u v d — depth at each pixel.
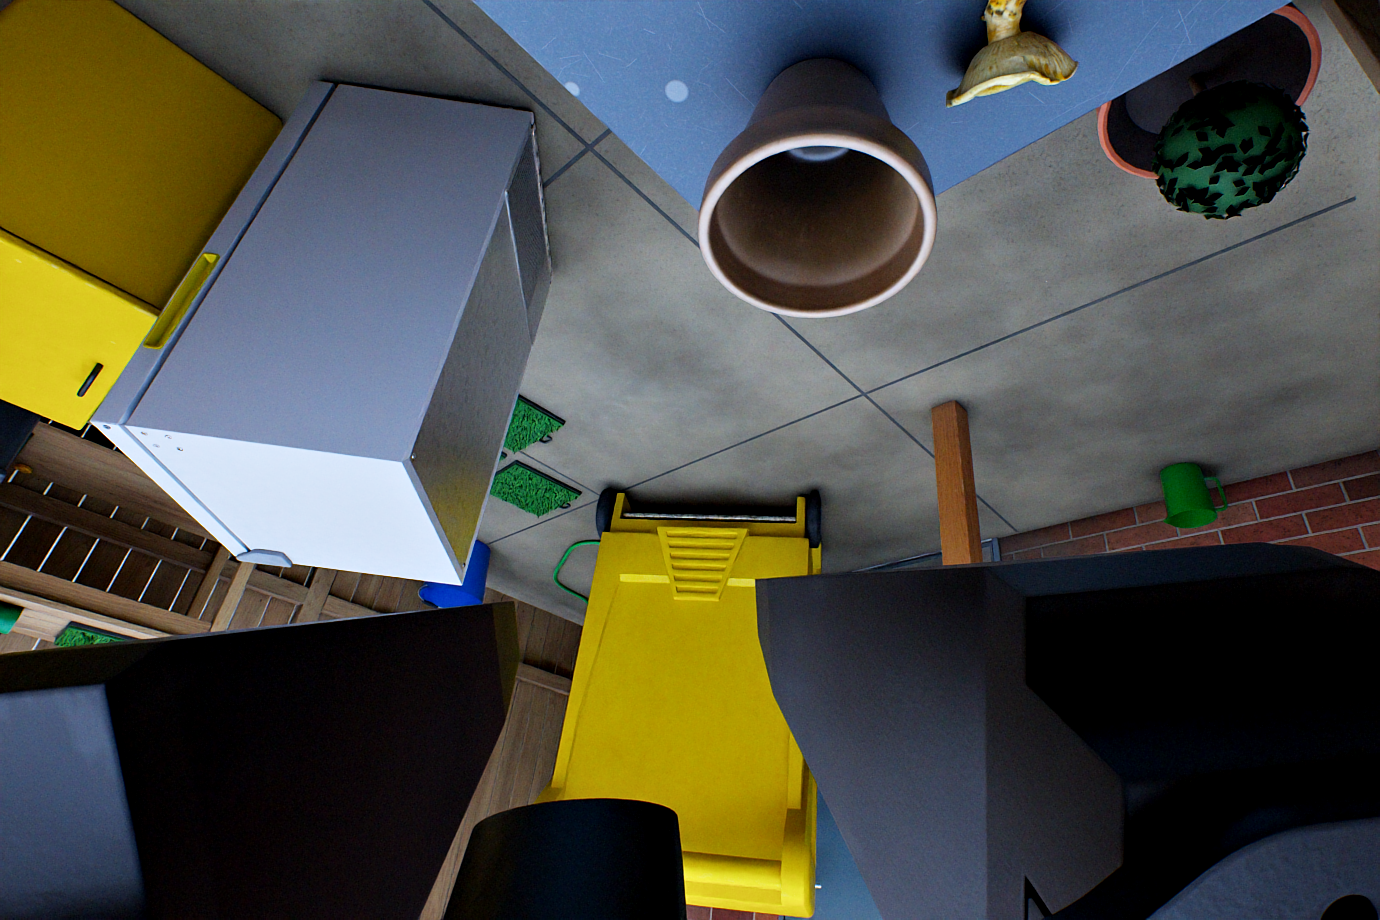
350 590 3.326
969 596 0.057
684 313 2.043
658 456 2.680
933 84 0.396
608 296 2.016
